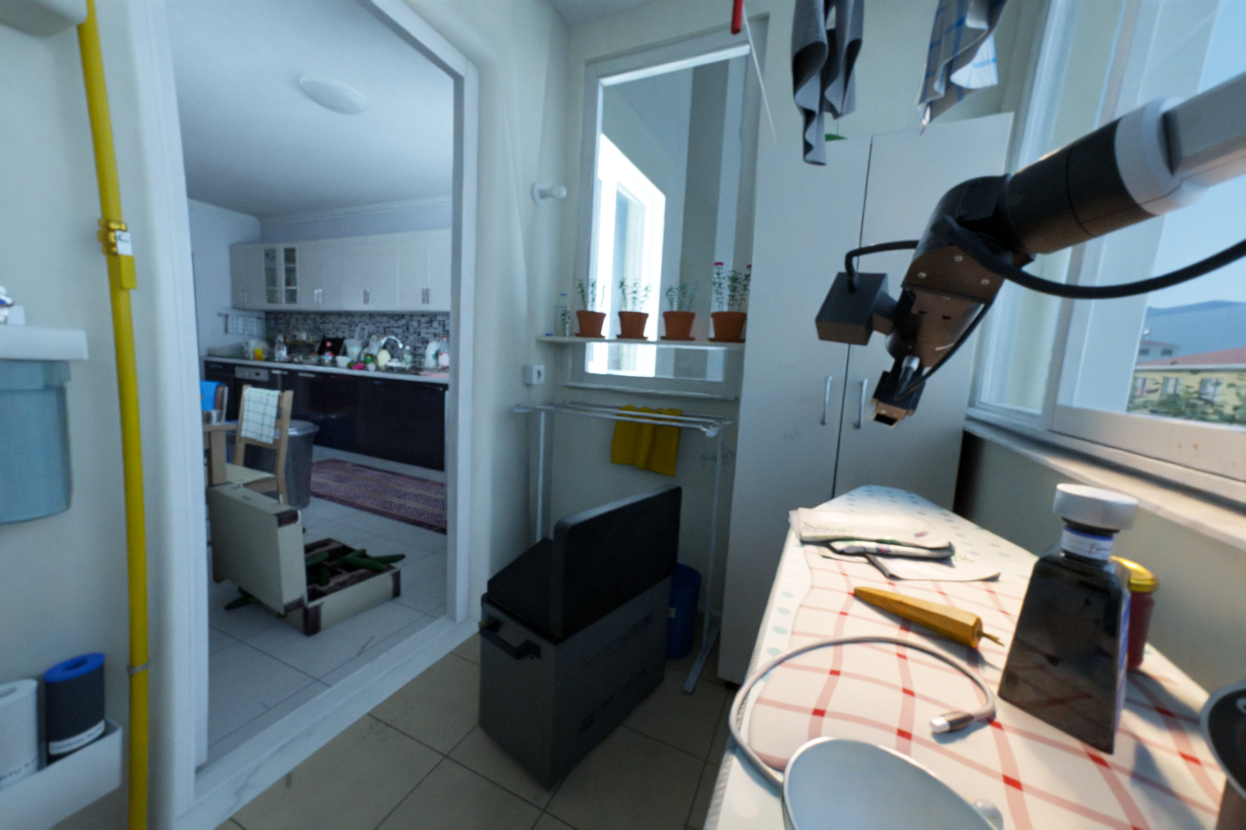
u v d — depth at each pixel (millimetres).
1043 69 1314
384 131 3123
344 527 2832
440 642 1775
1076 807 296
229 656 1655
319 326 5357
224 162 3906
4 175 754
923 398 1262
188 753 1120
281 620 1868
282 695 1483
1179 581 557
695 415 1879
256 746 1291
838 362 1345
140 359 894
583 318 1938
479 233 1774
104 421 862
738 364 1870
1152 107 240
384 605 2007
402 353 4814
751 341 1444
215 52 2437
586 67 2052
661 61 1911
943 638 461
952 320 353
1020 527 962
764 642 437
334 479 3796
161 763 997
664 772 1271
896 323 410
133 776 917
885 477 1315
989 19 692
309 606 1758
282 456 2353
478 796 1179
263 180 4259
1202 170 231
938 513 877
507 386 1889
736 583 1523
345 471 4050
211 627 1813
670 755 1325
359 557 2211
